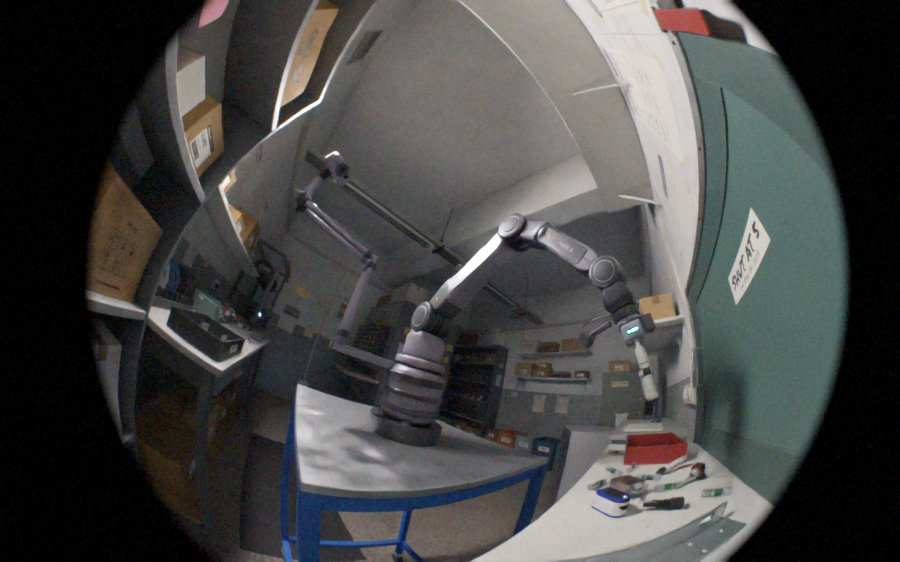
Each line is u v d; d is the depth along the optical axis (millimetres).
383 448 323
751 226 113
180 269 366
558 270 3365
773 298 76
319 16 172
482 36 905
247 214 875
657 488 140
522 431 2995
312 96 540
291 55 219
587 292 3493
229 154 318
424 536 651
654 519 75
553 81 557
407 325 2637
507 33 422
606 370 2627
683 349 692
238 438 685
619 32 189
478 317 5147
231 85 204
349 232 3505
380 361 505
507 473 319
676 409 700
